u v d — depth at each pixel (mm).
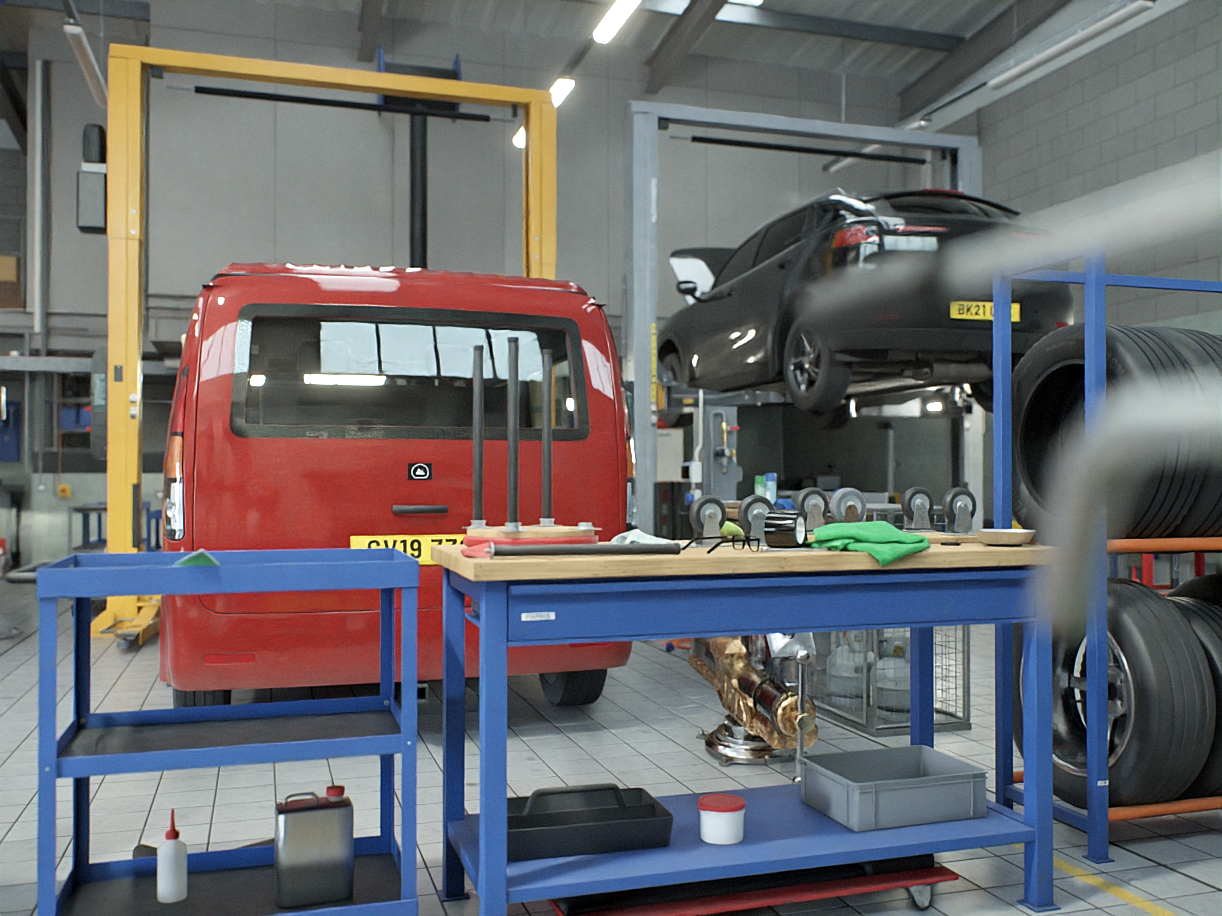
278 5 11367
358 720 2610
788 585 2510
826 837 2673
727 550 2643
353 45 11591
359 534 4152
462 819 2813
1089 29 8383
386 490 4180
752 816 2840
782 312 7868
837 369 7307
